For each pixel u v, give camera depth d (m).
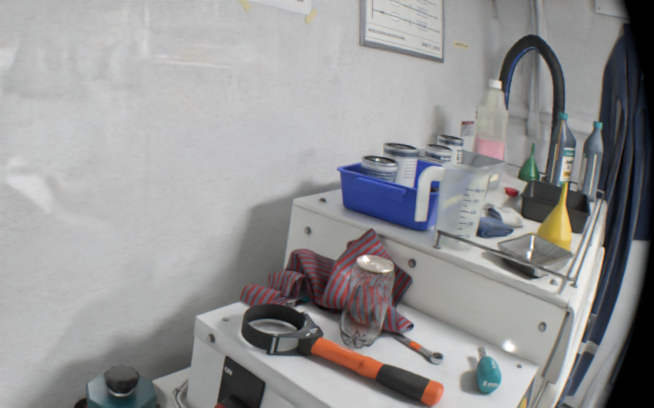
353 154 1.171
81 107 0.790
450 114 1.461
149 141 0.864
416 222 0.729
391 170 0.803
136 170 0.865
